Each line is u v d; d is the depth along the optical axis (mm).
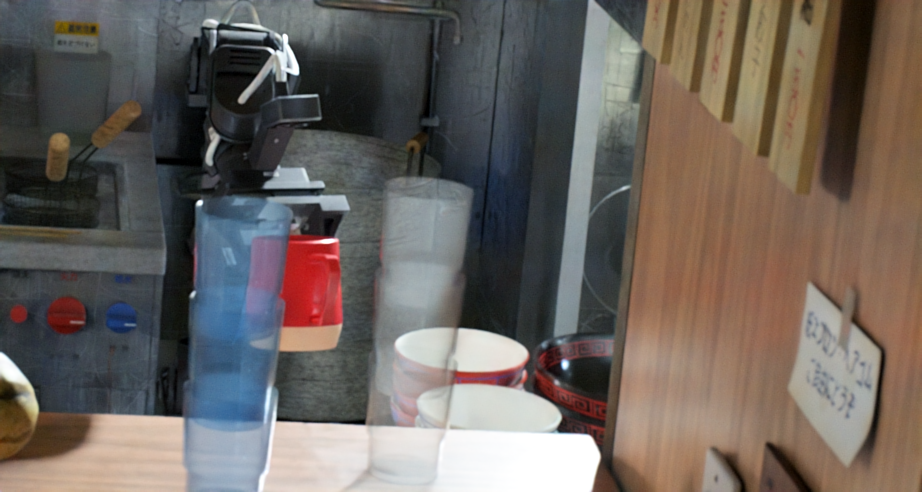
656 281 2046
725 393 1829
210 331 3070
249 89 2444
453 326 4453
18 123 4197
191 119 4328
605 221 3644
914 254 1457
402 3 4313
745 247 1798
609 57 3681
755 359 1759
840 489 1565
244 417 4425
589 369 2450
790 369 1678
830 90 1626
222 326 3927
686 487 1922
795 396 1630
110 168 4050
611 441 2171
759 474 1736
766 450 1691
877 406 1506
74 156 4055
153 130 4327
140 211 3752
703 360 1892
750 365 1770
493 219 4321
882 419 1496
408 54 4334
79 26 4168
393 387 2428
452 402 2328
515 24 4218
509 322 4128
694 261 1933
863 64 1564
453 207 3981
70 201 3871
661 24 1922
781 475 1655
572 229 3494
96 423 2155
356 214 3838
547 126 3650
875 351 1502
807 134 1553
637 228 2124
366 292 3876
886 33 1525
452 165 4386
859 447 1505
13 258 3561
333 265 2368
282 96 2417
